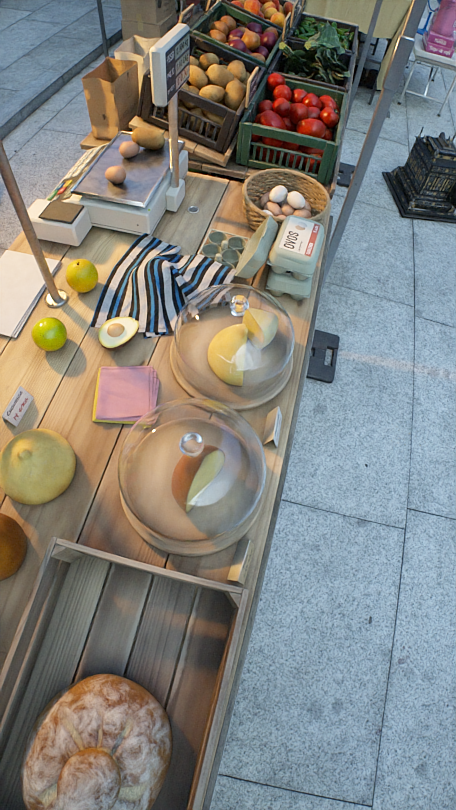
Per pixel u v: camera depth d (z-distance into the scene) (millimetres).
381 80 2972
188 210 1112
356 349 1956
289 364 875
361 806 1102
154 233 1060
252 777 1124
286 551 1486
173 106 854
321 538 1519
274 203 1090
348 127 3030
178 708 569
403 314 2096
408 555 1509
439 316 2119
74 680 581
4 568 597
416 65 3974
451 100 3600
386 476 1660
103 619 622
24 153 2519
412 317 2093
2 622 609
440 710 1247
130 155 1021
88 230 1016
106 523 706
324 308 2060
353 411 1793
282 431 822
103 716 492
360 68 2041
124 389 824
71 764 431
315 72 1421
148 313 910
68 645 597
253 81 1085
